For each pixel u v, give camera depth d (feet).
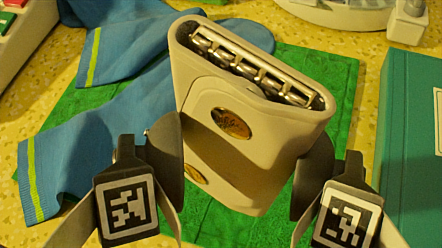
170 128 0.429
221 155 0.489
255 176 0.473
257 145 0.401
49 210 0.932
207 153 0.516
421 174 0.841
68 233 0.292
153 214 0.372
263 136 0.377
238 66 0.359
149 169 0.367
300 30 1.296
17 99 1.182
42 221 0.930
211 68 0.350
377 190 0.855
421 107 0.953
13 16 1.176
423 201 0.802
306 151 0.407
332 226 0.360
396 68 1.036
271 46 1.225
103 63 1.220
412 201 0.804
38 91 1.197
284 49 1.224
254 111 0.350
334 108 0.340
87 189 0.936
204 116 0.427
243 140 0.413
